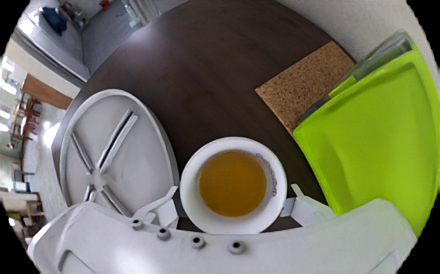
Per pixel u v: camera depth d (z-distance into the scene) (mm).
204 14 188
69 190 125
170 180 110
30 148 1173
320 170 114
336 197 99
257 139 137
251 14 182
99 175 128
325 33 167
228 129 141
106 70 180
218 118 144
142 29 196
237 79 153
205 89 153
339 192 92
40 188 911
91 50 1332
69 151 140
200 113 147
